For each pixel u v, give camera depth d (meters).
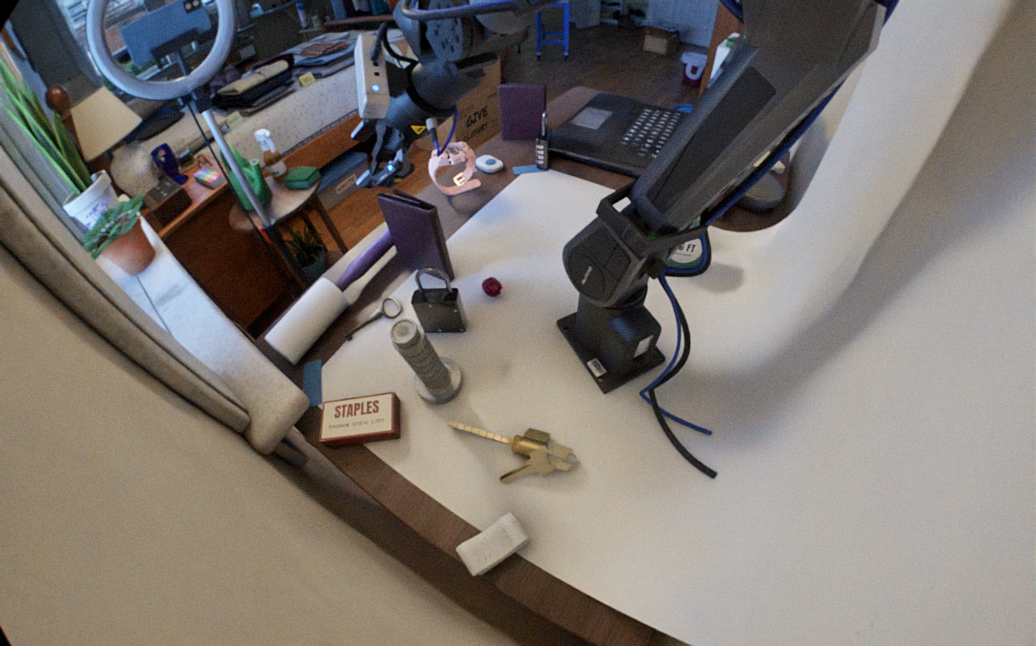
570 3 4.102
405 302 0.445
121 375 0.151
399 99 0.337
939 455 0.078
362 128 0.433
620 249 0.250
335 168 1.761
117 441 0.101
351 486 0.596
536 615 0.523
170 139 1.003
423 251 0.433
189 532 0.100
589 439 0.347
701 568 0.217
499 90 0.597
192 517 0.111
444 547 0.290
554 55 3.272
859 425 0.133
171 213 0.796
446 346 0.408
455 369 0.379
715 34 1.980
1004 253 0.071
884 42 0.215
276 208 0.887
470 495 0.317
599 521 0.301
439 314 0.390
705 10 3.431
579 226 0.522
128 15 1.762
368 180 0.435
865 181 0.216
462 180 0.598
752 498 0.212
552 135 0.658
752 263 0.446
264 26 3.078
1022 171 0.065
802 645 0.092
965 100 0.099
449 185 0.591
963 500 0.062
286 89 1.364
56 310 0.116
